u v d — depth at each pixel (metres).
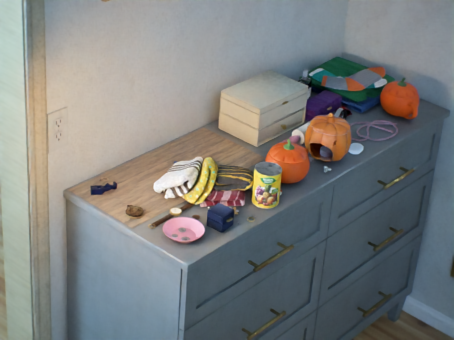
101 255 2.786
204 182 2.747
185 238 2.617
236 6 3.105
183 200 2.785
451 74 3.401
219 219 2.648
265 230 2.778
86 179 2.867
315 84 3.408
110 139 2.883
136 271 2.699
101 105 2.802
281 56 3.393
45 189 2.731
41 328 2.940
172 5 2.876
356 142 3.154
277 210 2.777
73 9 2.589
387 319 3.824
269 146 3.091
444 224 3.621
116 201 2.756
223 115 3.135
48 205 2.766
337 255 3.189
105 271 2.798
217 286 2.708
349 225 3.159
